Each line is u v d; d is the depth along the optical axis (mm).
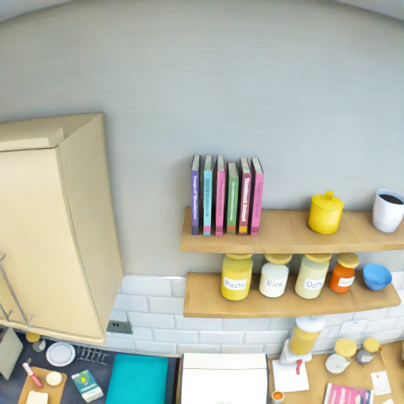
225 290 1044
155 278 1216
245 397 1131
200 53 823
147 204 1064
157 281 1219
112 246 1061
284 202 1038
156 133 945
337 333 1361
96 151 881
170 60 836
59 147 641
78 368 1356
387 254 1130
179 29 790
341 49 782
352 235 895
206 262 1171
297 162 968
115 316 1342
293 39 784
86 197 819
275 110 893
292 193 1021
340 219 980
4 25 758
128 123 932
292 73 835
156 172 1007
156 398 1241
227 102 890
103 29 789
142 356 1434
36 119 902
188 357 1275
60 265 777
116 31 793
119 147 971
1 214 710
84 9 755
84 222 807
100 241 937
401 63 772
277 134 929
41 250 757
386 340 1415
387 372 1246
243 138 941
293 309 1003
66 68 847
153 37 803
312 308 1000
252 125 920
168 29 791
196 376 1191
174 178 1015
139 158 986
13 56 817
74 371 1335
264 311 1002
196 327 1345
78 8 752
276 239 888
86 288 813
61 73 854
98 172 907
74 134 716
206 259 1164
